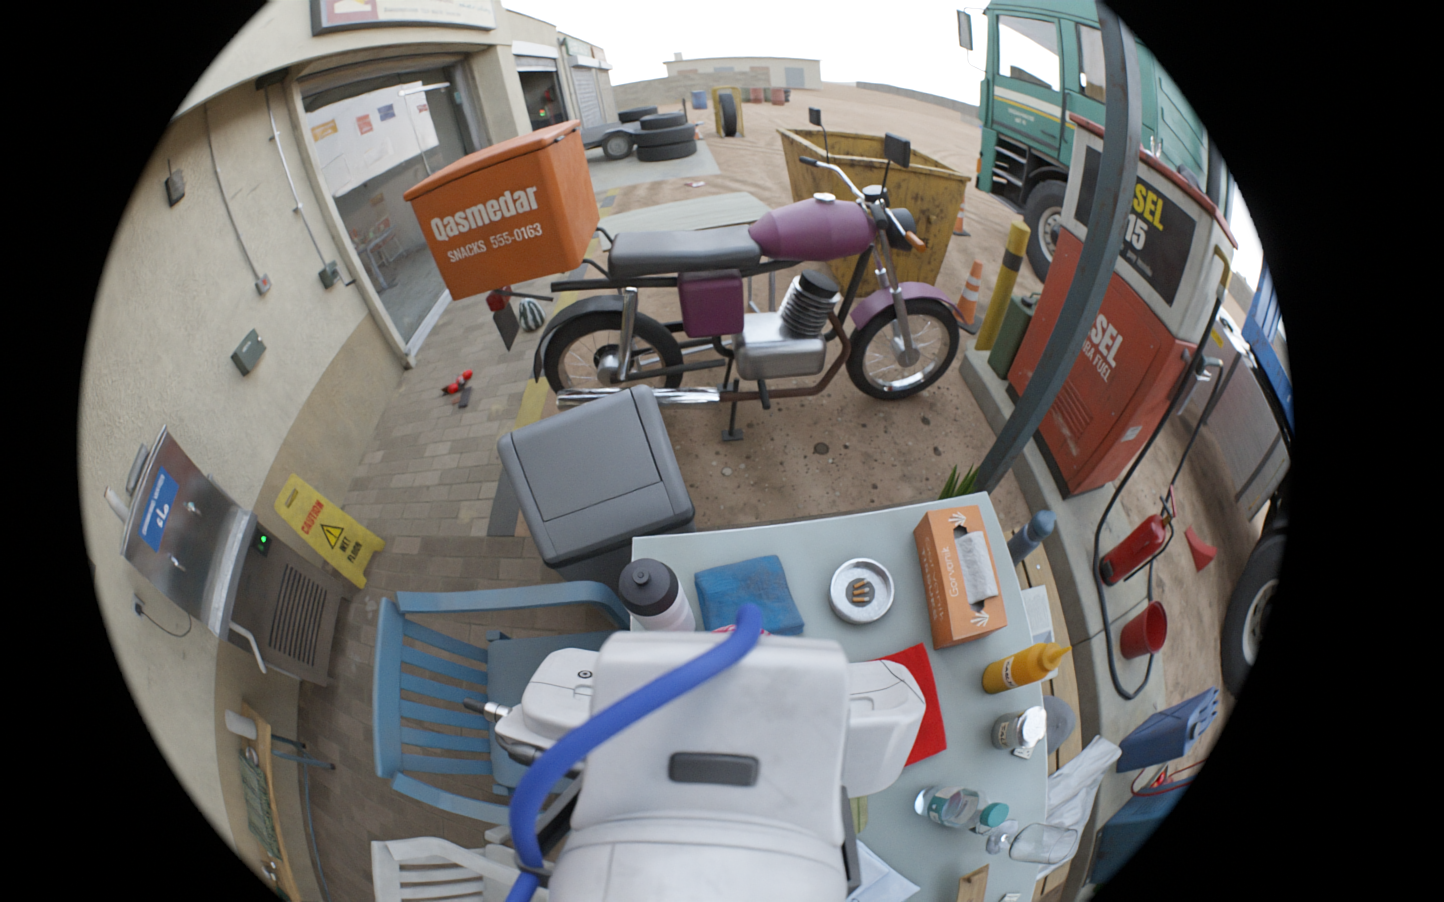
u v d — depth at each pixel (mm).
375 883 196
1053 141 1540
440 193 830
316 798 681
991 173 2638
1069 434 1109
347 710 1073
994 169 2558
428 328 2957
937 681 487
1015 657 396
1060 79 968
